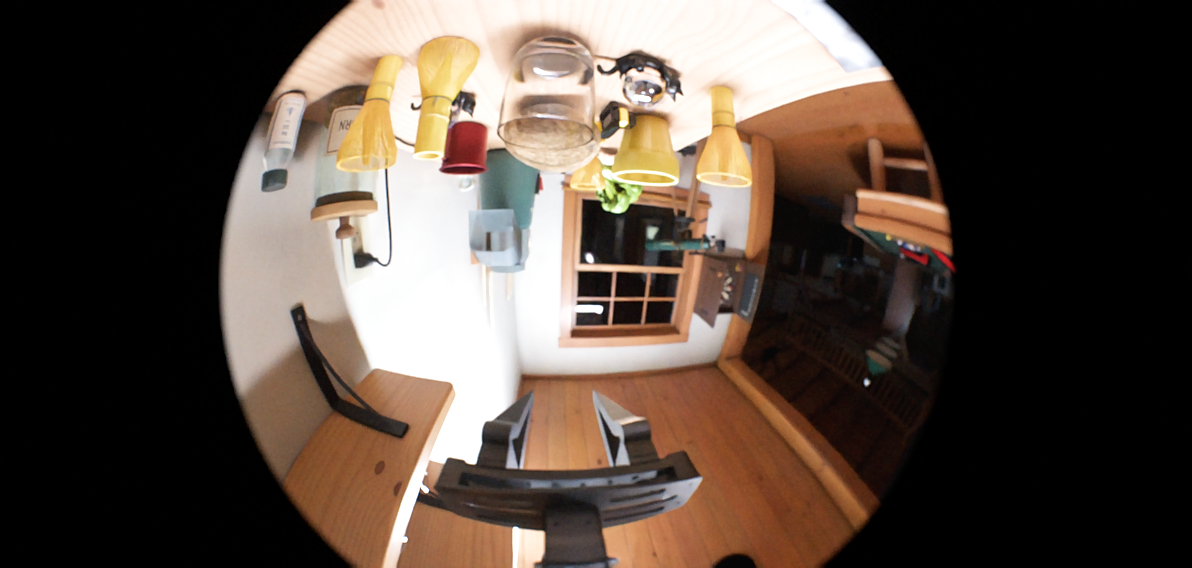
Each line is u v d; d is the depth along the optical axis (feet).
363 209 0.493
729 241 6.149
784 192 10.277
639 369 7.072
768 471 2.903
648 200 5.787
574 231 5.582
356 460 0.362
